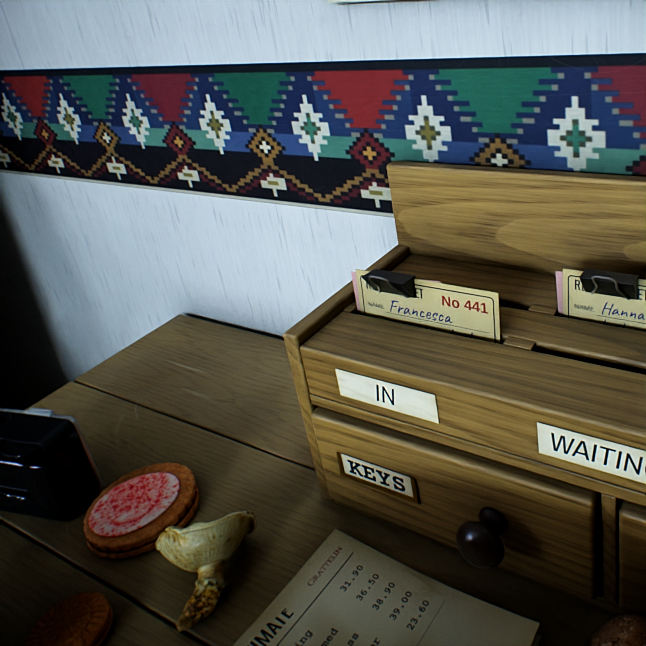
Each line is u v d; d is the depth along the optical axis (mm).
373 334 394
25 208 816
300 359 395
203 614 363
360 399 380
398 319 413
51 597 394
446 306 390
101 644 361
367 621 356
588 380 331
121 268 760
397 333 393
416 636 345
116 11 587
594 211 409
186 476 461
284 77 520
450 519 375
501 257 458
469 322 385
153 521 425
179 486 451
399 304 408
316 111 518
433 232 480
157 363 628
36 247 843
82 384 610
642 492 306
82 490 454
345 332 400
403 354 371
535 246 441
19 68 699
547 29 400
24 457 422
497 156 453
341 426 391
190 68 569
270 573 393
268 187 581
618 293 371
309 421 416
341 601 369
